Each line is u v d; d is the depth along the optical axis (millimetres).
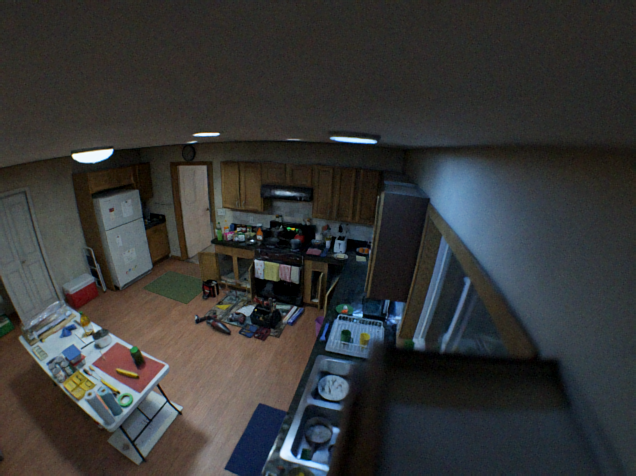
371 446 188
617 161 186
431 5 70
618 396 139
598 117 123
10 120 168
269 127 845
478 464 171
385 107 323
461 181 868
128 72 142
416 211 1469
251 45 127
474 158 738
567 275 280
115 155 3807
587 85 86
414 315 1611
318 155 3543
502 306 447
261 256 3601
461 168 875
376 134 910
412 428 221
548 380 251
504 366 272
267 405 2202
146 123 488
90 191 3004
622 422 120
